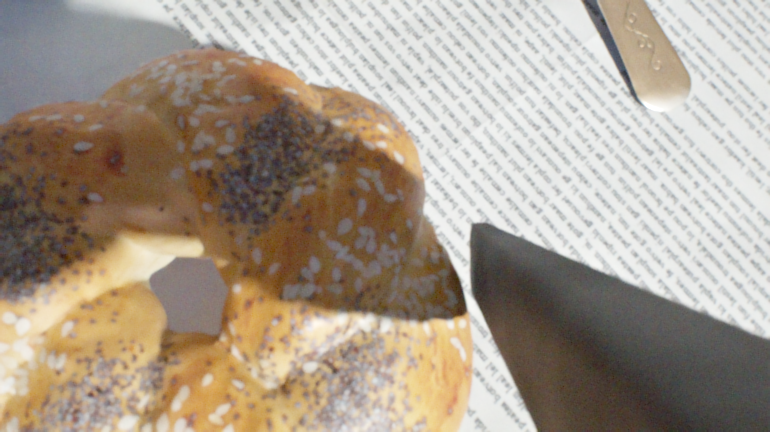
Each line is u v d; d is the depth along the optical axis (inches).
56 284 3.63
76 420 3.33
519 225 6.80
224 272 3.99
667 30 7.73
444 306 3.95
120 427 3.37
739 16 7.92
